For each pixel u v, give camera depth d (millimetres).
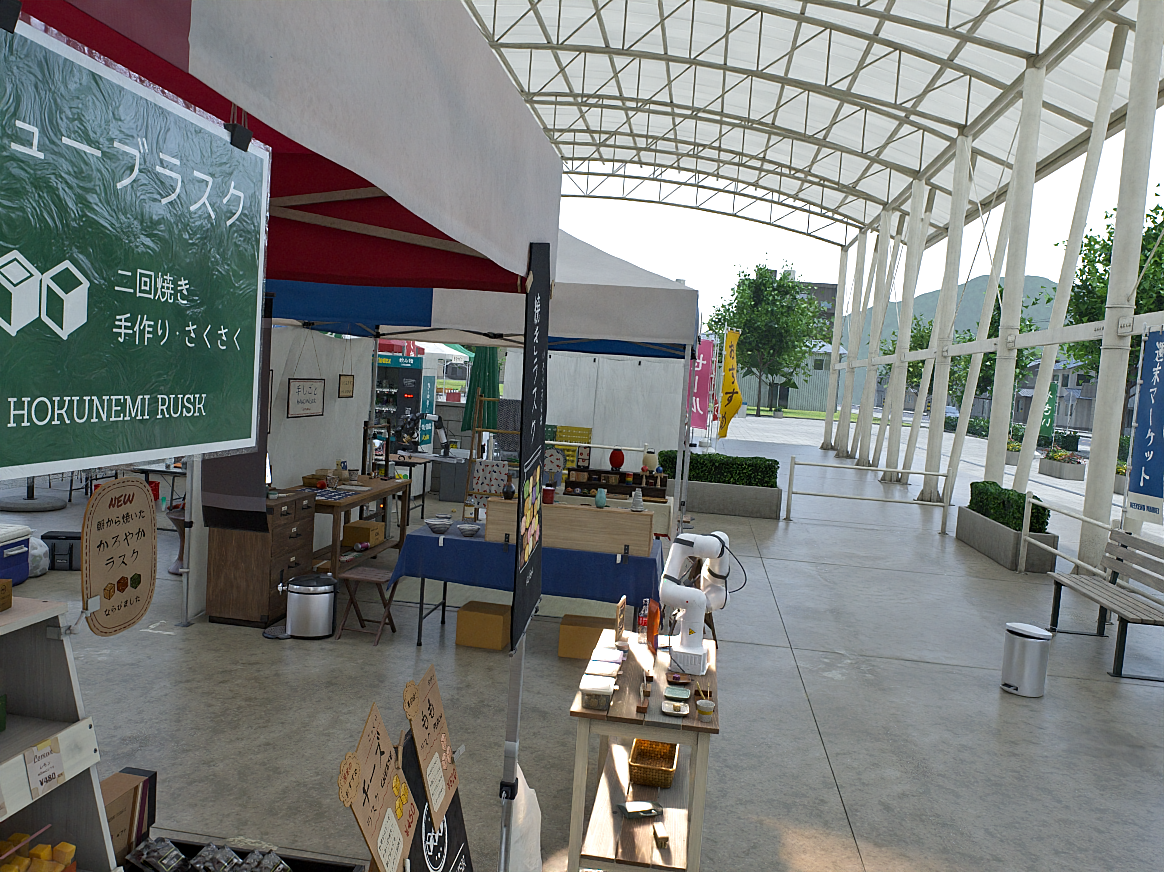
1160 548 6149
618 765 3334
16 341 498
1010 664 5286
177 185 635
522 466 1852
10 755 1053
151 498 1314
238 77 678
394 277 2172
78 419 553
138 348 607
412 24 1032
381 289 5145
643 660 3166
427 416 9387
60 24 1826
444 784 1967
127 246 586
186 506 5413
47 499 8953
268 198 2180
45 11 1795
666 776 3160
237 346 735
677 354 7950
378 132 949
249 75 695
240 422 750
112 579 1245
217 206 689
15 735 1107
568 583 5190
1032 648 5204
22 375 504
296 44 768
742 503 11794
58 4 1772
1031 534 9219
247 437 764
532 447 1944
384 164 976
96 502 1202
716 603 3263
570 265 5408
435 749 1951
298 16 767
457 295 5083
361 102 897
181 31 601
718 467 11912
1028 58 11362
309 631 5344
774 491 11726
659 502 7453
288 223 2202
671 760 3390
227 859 1491
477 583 5253
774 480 11793
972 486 11121
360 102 894
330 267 2199
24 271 499
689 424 7936
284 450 6741
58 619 1150
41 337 517
